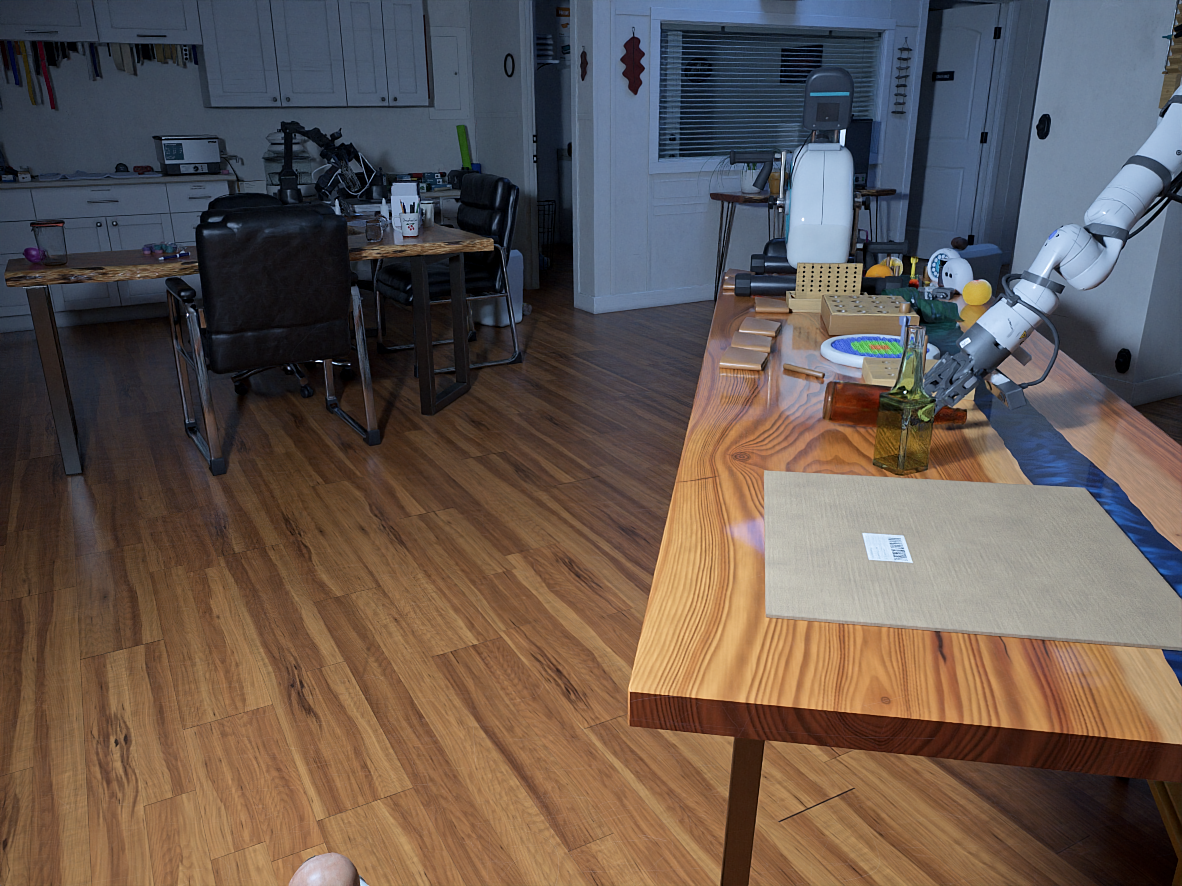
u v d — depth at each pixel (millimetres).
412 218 4021
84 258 3540
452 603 2548
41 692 2171
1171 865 1641
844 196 2589
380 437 3870
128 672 2246
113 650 2340
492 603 2546
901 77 6860
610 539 2921
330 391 4210
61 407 3406
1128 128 3958
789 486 1317
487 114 7198
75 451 3472
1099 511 1224
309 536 2964
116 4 5762
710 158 6309
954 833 1719
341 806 1803
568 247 9329
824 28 6442
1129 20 3880
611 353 5187
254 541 2933
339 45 6436
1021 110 7588
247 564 2783
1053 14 4164
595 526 3014
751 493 1305
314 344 3555
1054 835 1712
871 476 1350
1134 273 4040
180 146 5982
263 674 2232
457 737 1999
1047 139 4290
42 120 6074
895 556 1107
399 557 2817
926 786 1839
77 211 5777
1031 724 809
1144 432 1534
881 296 2395
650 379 4672
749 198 6057
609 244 6122
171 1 5896
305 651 2327
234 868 1656
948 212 8008
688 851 1684
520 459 3607
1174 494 1286
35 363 5104
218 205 4455
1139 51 3865
